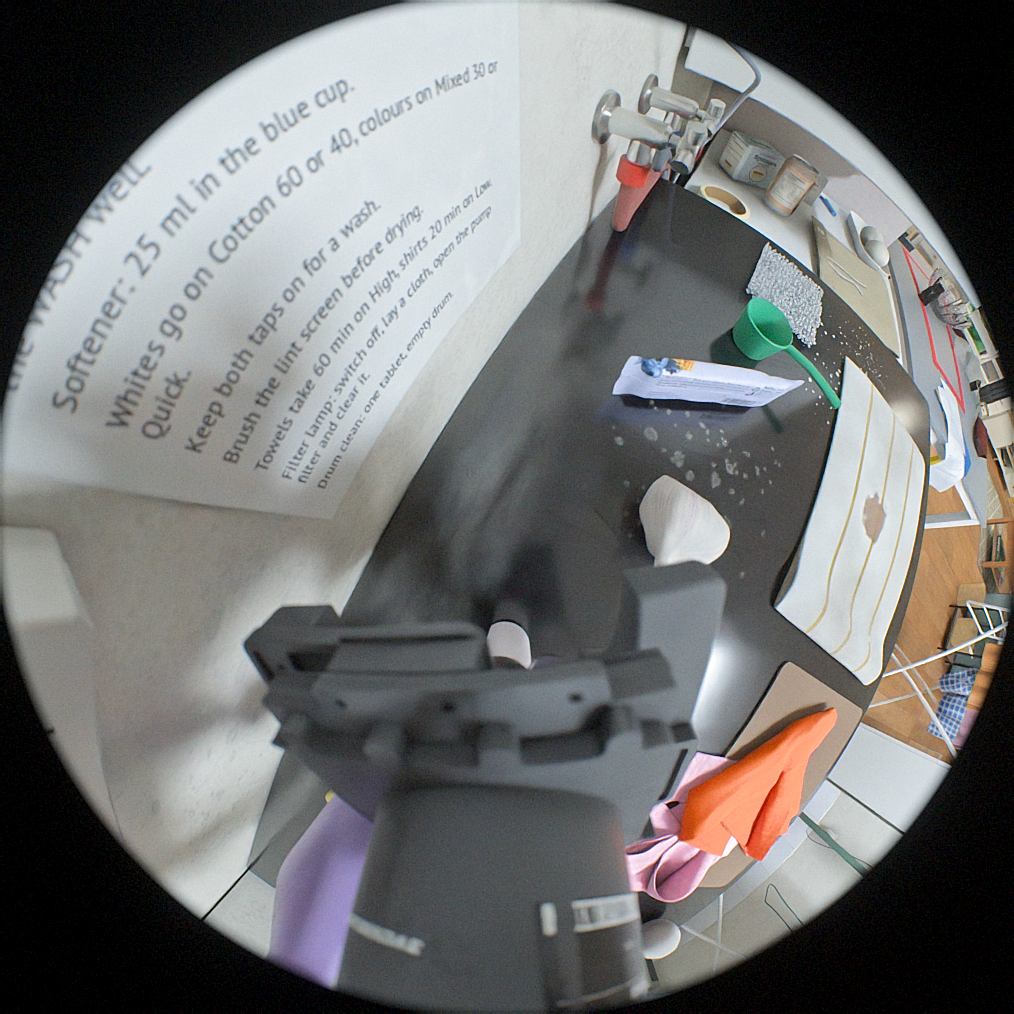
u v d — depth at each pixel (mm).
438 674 51
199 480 76
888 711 957
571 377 261
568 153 147
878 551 229
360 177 63
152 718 72
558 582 246
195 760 105
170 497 67
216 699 119
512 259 193
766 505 245
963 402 382
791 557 240
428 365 185
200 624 98
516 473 254
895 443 238
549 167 144
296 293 76
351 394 131
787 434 251
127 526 55
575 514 250
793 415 252
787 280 253
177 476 67
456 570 249
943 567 1019
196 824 104
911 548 223
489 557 249
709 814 188
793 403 253
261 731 182
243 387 77
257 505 108
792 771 196
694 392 226
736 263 271
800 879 513
